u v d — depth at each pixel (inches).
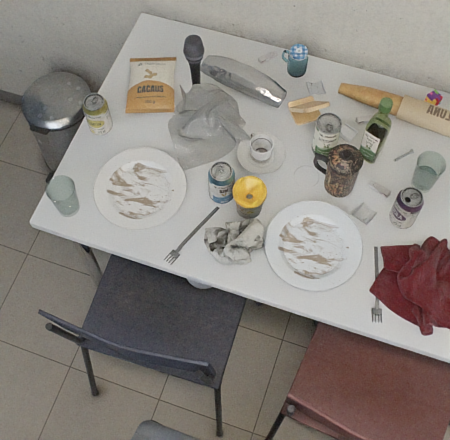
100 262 94.74
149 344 71.27
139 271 74.99
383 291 60.80
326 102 66.23
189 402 85.57
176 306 73.10
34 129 88.45
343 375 69.39
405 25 65.78
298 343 88.99
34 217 65.28
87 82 94.95
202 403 85.49
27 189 100.40
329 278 61.24
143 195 66.03
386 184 66.50
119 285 74.29
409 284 59.40
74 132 90.76
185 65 73.77
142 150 67.72
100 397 85.96
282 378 86.86
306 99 70.67
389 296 60.81
